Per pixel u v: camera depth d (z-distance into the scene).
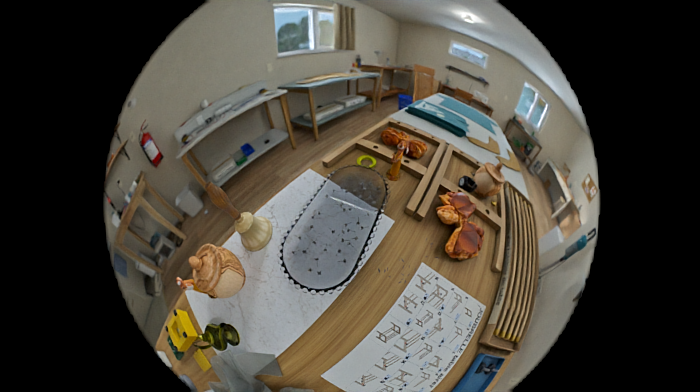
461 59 1.764
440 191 0.344
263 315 0.177
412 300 0.203
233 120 1.237
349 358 0.145
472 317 0.163
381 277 0.231
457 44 1.519
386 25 1.689
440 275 0.225
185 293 0.154
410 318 0.184
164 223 0.632
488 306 0.168
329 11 0.927
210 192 0.144
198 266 0.123
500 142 0.629
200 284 0.121
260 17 0.482
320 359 0.142
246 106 0.899
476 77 1.797
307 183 0.351
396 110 2.592
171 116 0.513
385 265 0.243
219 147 1.261
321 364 0.136
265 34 0.739
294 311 0.190
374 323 0.184
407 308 0.196
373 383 0.111
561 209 0.750
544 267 0.446
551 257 0.395
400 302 0.203
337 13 0.910
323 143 1.772
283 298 0.201
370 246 0.263
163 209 0.781
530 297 0.120
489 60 1.247
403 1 0.669
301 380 0.109
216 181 1.130
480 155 0.475
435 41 1.779
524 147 1.818
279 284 0.215
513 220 0.263
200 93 0.684
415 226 0.288
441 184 0.332
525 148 1.793
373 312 0.195
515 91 1.273
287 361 0.131
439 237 0.272
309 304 0.200
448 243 0.228
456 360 0.113
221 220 1.102
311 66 1.561
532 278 0.149
